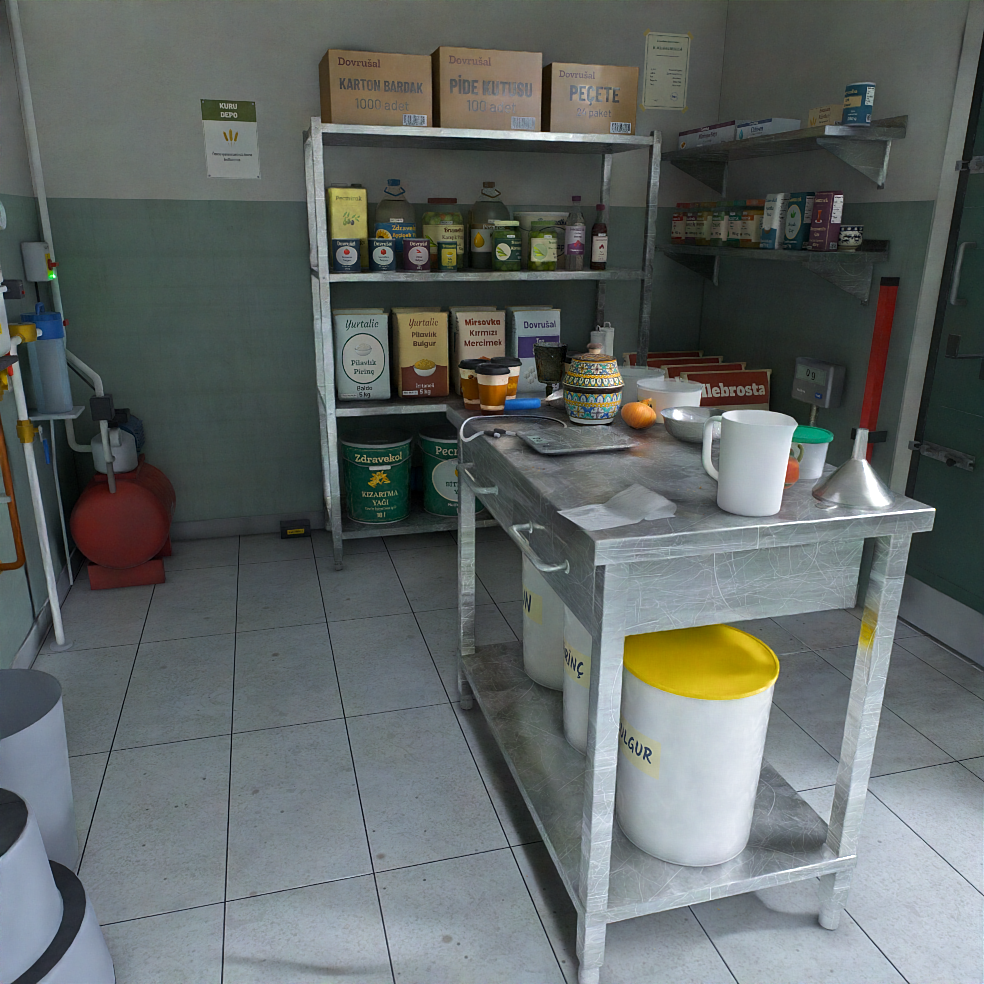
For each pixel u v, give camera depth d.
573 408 1.855
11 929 1.262
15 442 2.614
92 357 3.279
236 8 3.058
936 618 2.751
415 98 2.916
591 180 3.598
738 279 3.607
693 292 3.883
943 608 2.719
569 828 1.629
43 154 3.033
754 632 2.808
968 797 2.002
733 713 1.425
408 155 3.369
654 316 3.867
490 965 1.536
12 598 2.469
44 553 2.563
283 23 3.112
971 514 2.584
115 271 3.210
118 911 1.649
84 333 3.246
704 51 3.562
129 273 3.225
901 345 2.717
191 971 1.518
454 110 2.948
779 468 1.277
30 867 1.299
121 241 3.185
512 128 3.020
